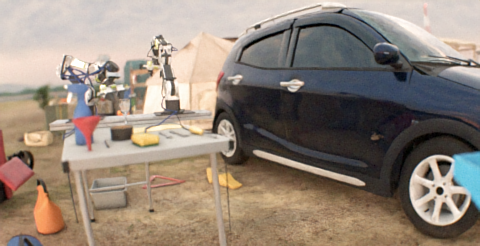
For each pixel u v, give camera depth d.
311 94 2.277
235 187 2.738
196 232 1.894
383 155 1.776
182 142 1.123
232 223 2.025
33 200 2.252
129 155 0.968
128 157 0.966
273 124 2.784
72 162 0.867
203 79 6.278
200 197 2.504
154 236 1.819
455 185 1.439
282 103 2.600
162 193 2.642
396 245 1.504
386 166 1.748
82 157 0.890
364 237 1.666
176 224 2.012
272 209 2.238
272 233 1.850
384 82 1.758
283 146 2.679
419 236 1.545
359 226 1.820
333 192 2.444
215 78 6.375
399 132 1.658
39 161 3.691
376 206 2.097
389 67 1.758
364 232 1.729
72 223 1.904
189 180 3.023
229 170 3.349
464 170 0.630
